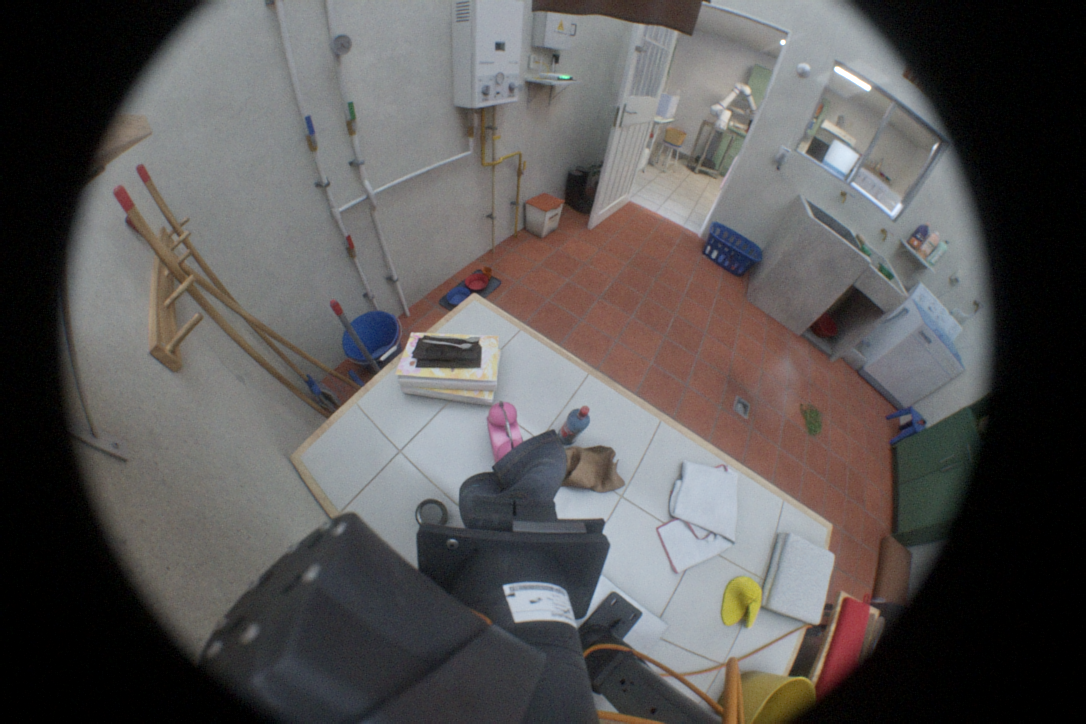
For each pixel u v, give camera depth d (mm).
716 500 469
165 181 390
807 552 364
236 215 649
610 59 1755
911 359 1196
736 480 501
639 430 583
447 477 501
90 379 91
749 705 168
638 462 541
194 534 130
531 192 2103
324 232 992
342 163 886
